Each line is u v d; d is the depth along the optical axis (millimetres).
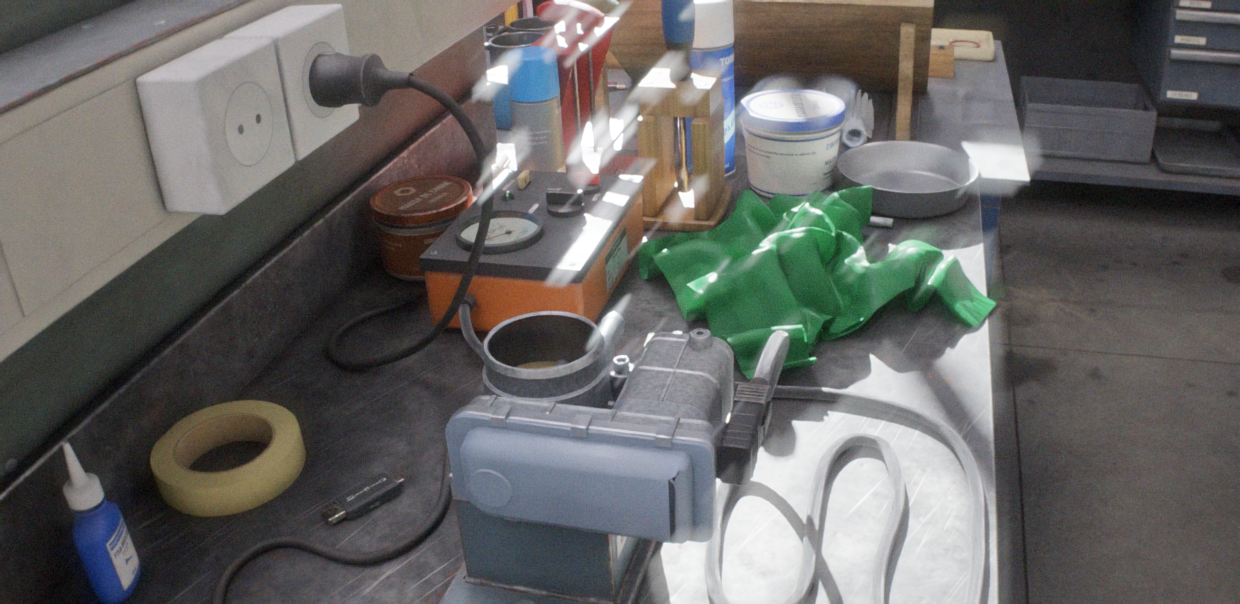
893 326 876
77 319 674
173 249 768
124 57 565
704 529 520
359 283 1003
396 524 686
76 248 541
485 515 595
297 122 665
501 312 880
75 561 659
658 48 1506
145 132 587
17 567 609
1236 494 1967
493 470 520
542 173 1029
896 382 801
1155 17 2947
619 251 948
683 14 994
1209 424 2181
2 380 612
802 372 822
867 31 1338
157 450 730
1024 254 2962
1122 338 2525
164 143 586
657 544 657
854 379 809
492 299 876
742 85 1625
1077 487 2037
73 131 531
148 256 741
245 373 845
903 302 911
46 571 634
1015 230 3106
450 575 640
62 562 649
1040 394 2337
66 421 670
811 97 1134
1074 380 2377
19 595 611
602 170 1220
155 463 716
